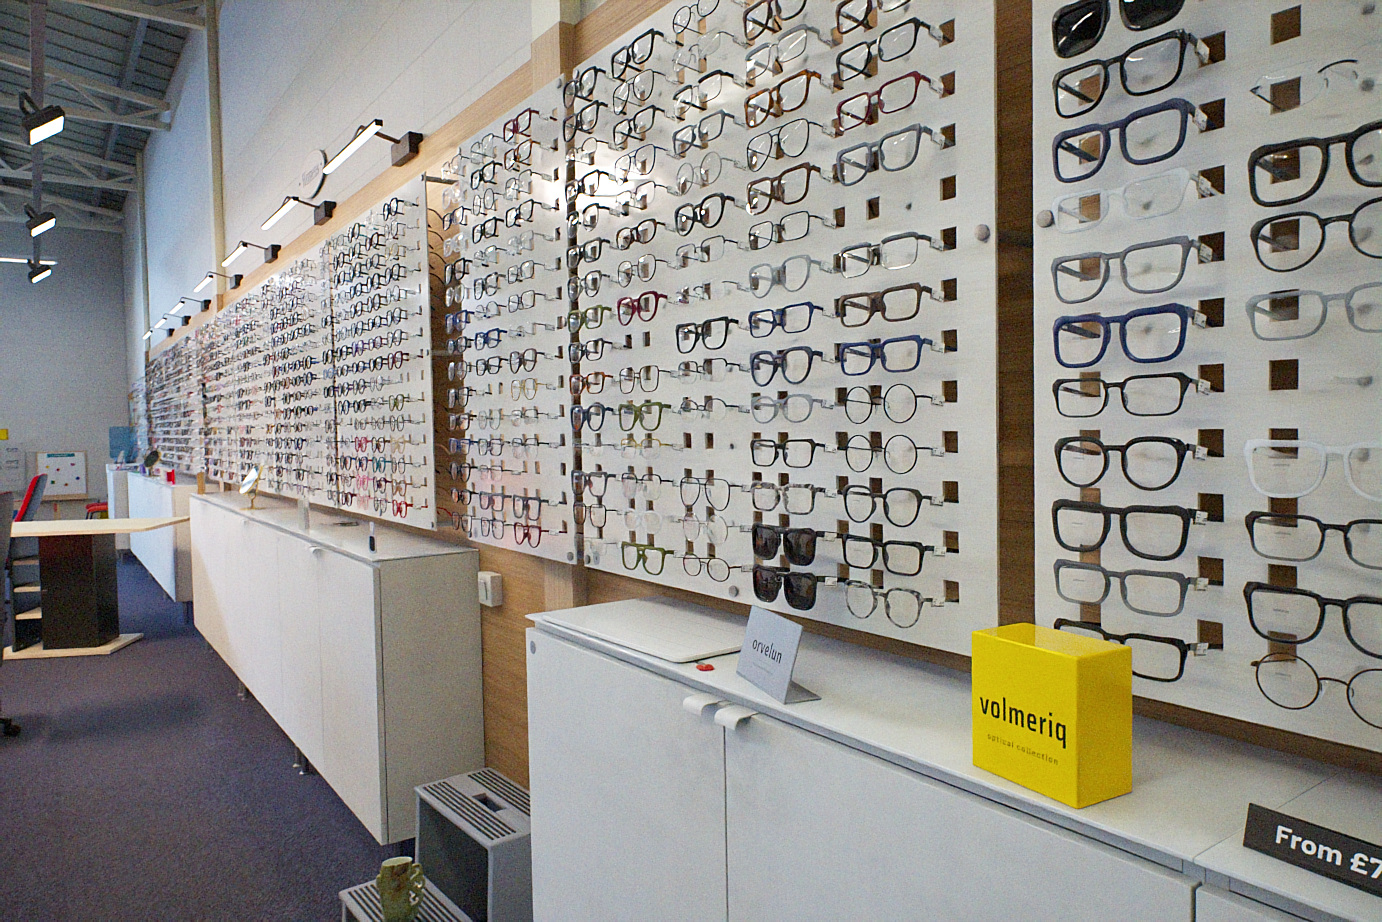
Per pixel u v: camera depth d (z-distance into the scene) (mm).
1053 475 999
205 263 6584
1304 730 809
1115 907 765
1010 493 1184
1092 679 805
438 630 2557
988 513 1070
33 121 4247
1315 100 784
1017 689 855
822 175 1222
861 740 998
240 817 3062
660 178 1595
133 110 8569
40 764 3593
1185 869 737
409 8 2975
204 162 6451
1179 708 1017
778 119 1340
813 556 1229
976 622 1089
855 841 1011
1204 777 869
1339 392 778
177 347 6509
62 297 11893
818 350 1290
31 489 6437
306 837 2902
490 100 2447
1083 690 800
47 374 11816
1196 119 831
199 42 6433
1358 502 769
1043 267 1000
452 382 2744
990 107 1047
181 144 7349
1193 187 868
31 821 3061
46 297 11794
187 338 6062
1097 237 948
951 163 1094
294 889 2573
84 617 5422
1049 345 997
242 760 3596
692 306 1532
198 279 6883
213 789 3308
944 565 1125
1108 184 936
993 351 1056
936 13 1103
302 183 4138
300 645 3172
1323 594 793
